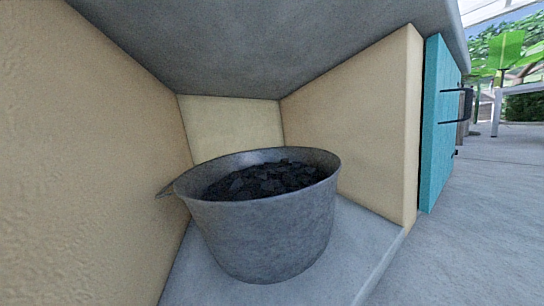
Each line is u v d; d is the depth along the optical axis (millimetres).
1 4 95
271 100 704
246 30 207
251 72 354
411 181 280
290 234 170
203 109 535
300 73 387
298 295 180
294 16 188
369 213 330
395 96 251
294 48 263
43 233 93
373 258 221
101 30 185
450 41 284
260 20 190
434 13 204
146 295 169
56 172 106
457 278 207
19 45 100
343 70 338
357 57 301
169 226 255
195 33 204
